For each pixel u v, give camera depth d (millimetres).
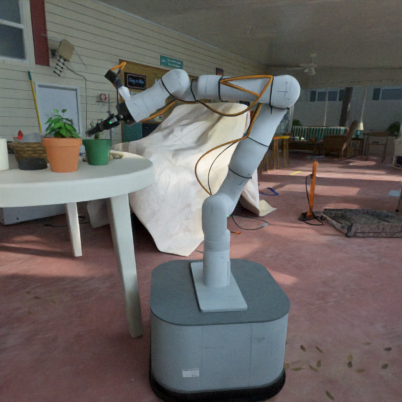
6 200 789
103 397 1045
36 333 1352
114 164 1187
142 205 2138
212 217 1074
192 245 2341
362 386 1110
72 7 5227
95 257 2122
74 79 5453
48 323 1420
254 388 1024
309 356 1250
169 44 7224
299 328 1422
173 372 994
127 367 1175
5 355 1222
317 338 1357
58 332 1361
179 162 2360
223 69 9142
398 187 4847
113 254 2176
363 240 2544
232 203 1107
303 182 5109
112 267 1981
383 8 4565
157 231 2169
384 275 1949
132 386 1091
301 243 2452
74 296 1644
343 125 11132
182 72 957
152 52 6834
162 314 988
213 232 1086
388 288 1792
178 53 7517
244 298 1089
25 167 995
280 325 1007
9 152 1404
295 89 886
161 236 2204
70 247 2282
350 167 7132
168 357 990
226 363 992
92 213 2513
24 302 1580
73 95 5484
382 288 1791
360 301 1652
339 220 2895
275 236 2595
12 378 1114
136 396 1051
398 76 9287
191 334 954
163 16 6143
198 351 970
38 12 4788
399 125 10231
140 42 6520
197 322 952
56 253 2173
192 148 2519
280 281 1847
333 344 1322
